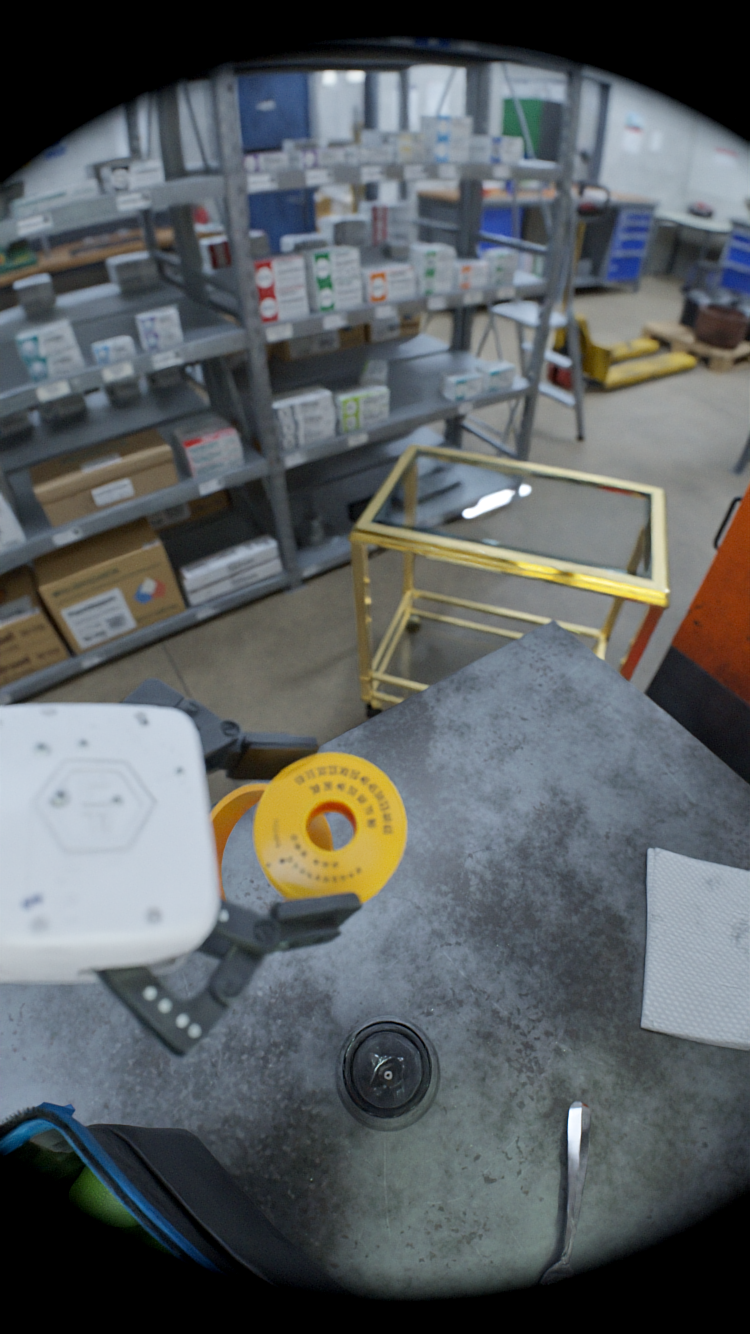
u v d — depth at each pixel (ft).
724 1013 1.436
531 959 1.572
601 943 1.599
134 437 5.304
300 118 8.555
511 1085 1.354
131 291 5.986
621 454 9.736
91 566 5.424
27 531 4.906
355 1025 1.453
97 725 0.681
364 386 6.175
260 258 4.626
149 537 5.747
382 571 7.406
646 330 13.979
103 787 0.631
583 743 2.080
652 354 13.629
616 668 6.282
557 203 5.615
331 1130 1.281
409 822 1.861
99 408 6.741
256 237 6.660
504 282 6.013
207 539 7.366
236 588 6.641
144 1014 0.551
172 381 7.151
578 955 1.578
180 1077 1.347
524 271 15.404
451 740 2.083
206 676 6.140
